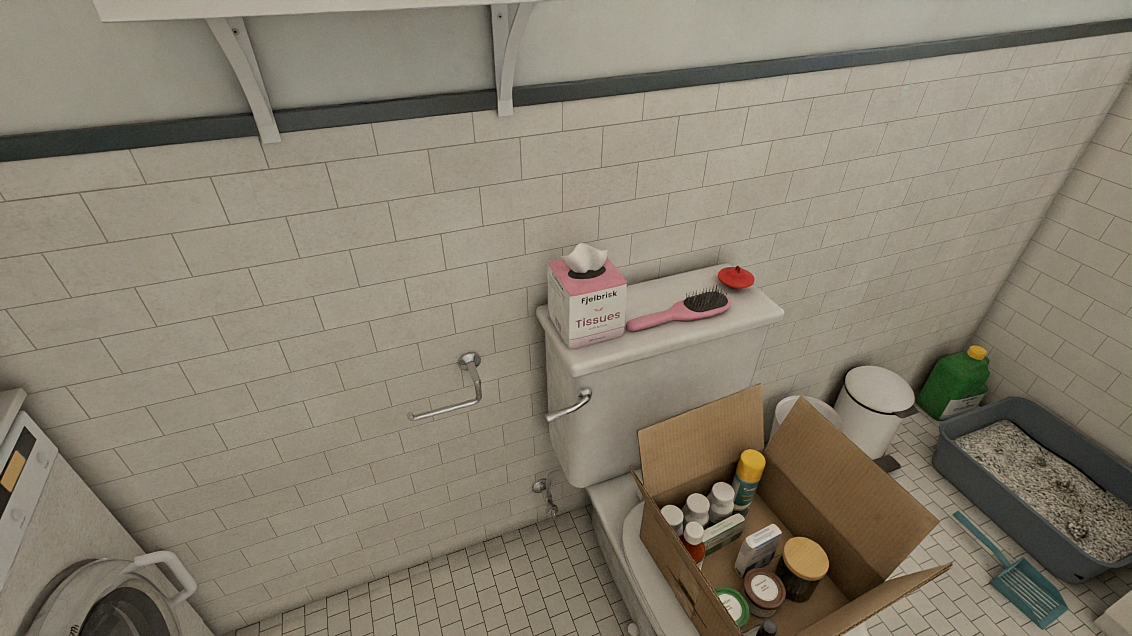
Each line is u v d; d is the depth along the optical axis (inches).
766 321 44.07
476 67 33.26
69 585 32.93
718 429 41.72
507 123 35.68
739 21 37.86
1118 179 59.46
